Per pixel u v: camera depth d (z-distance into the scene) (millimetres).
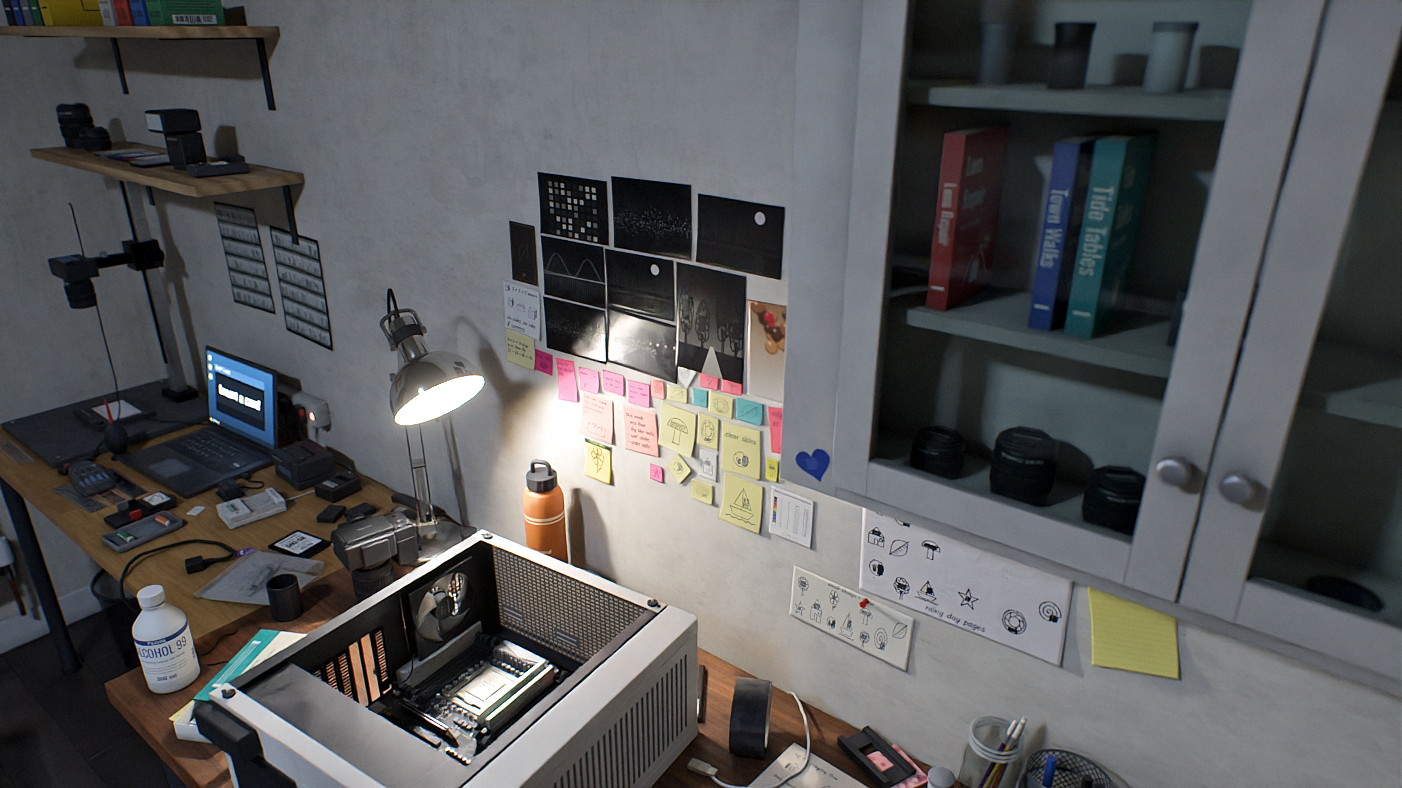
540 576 1374
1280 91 612
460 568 1360
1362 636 683
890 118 795
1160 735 1023
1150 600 798
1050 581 1049
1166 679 998
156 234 2405
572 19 1249
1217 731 979
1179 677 987
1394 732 868
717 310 1243
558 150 1346
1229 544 724
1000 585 1093
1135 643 1005
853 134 841
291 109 1784
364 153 1670
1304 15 592
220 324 2321
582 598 1334
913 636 1204
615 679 1097
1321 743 914
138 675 1406
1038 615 1072
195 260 2297
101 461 2100
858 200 839
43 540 2625
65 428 2229
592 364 1446
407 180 1611
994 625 1114
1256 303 660
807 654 1340
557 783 1002
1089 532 796
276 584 1547
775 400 1225
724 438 1309
